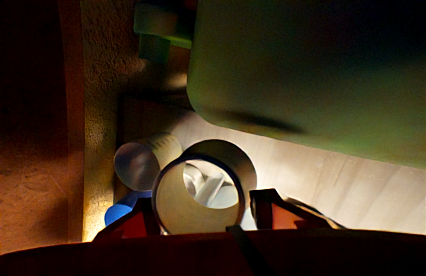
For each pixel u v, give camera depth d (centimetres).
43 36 21.0
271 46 14.2
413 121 13.8
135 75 43.0
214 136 35.3
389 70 12.8
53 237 28.4
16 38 20.6
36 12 20.4
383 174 29.7
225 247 8.1
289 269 7.1
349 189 31.3
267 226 12.5
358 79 13.3
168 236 9.1
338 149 16.6
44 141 24.0
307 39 13.4
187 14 17.9
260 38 14.3
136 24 19.0
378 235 8.3
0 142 23.0
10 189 24.9
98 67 33.7
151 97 48.4
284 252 7.7
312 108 14.9
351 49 12.9
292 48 13.7
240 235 8.4
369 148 15.4
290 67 14.1
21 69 21.4
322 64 13.5
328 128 15.3
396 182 29.6
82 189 29.0
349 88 13.6
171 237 9.0
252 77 15.4
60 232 28.5
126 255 8.3
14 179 24.6
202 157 11.3
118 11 35.0
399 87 13.1
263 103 15.9
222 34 15.5
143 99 38.0
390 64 12.8
